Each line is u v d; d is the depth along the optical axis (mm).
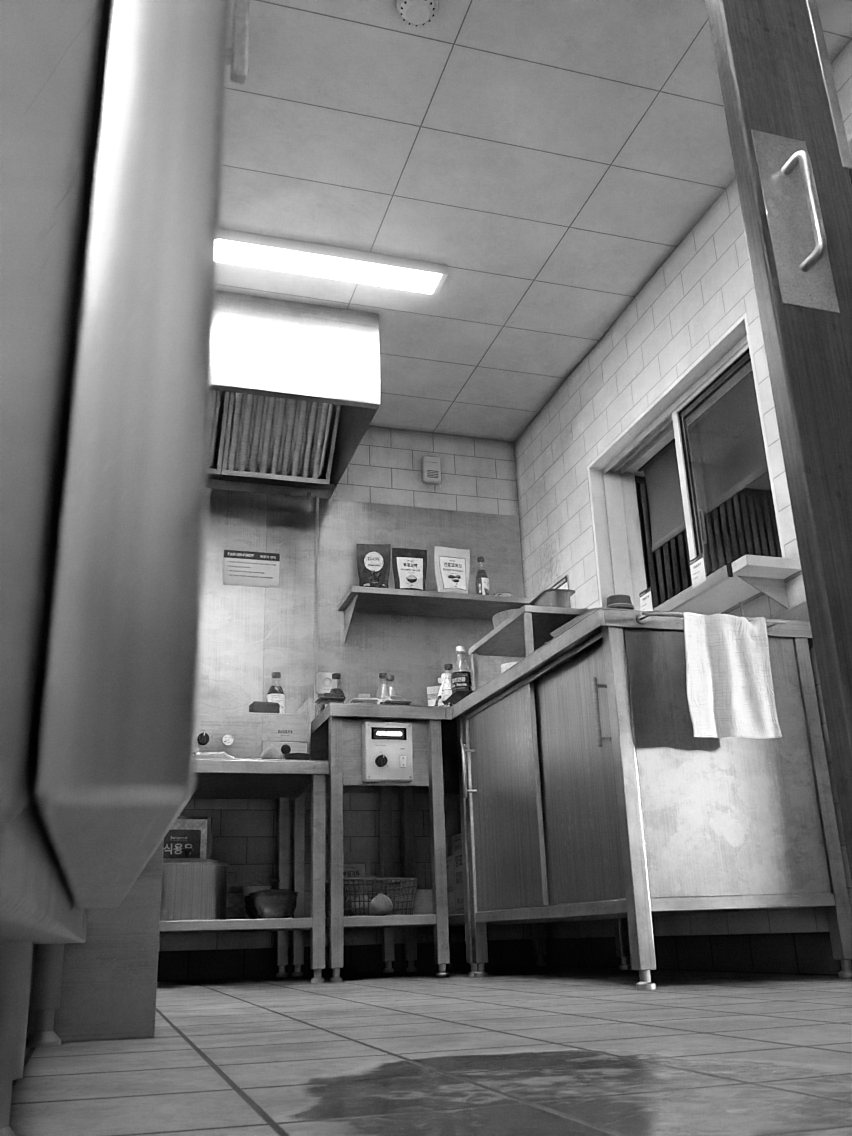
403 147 2995
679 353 3411
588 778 2586
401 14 2516
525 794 2909
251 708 3599
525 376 4256
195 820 3536
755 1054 1038
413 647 4324
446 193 3188
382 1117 750
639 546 3969
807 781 2497
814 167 1617
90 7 159
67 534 132
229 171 3066
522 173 3114
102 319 143
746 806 2425
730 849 2375
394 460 4600
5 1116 644
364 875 3787
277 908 3187
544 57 2699
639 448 3830
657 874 2302
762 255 1525
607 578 3878
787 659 2599
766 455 2908
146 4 164
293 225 3309
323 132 2929
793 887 2390
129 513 135
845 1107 721
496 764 3140
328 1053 1183
